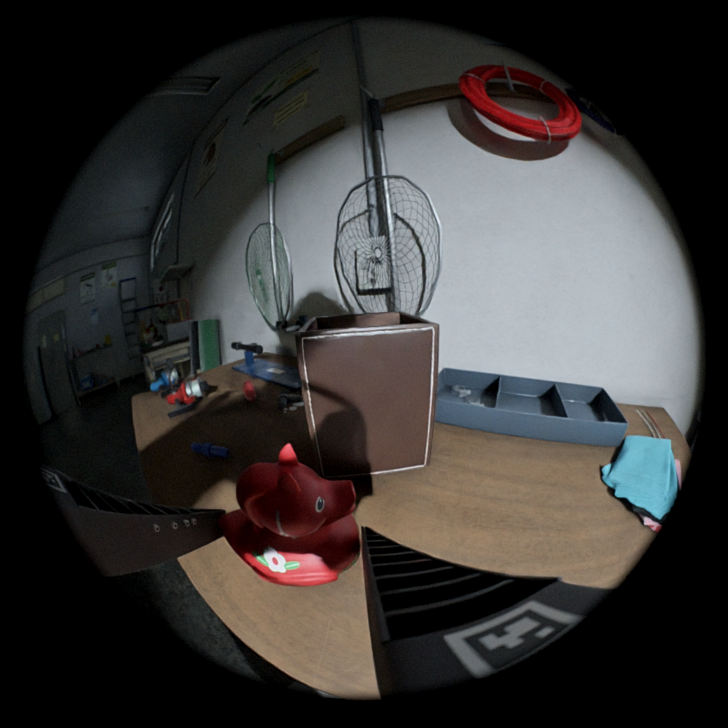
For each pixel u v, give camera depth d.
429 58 0.205
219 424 0.349
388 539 0.084
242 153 0.731
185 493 0.185
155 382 0.461
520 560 0.104
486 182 0.345
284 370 0.603
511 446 0.256
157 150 0.884
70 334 1.620
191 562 0.102
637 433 0.163
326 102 0.443
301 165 0.577
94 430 1.279
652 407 0.188
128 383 2.915
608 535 0.067
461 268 0.439
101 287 2.219
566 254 0.301
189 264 1.194
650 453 0.095
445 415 0.330
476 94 0.191
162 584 0.319
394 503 0.201
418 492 0.212
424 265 0.482
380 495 0.214
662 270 0.126
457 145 0.340
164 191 1.754
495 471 0.220
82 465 0.698
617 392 0.279
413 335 0.205
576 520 0.112
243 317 0.947
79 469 0.624
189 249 1.275
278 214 0.684
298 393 0.477
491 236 0.383
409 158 0.411
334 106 0.439
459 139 0.330
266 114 0.588
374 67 0.301
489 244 0.391
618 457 0.144
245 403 0.432
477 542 0.138
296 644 0.053
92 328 2.168
